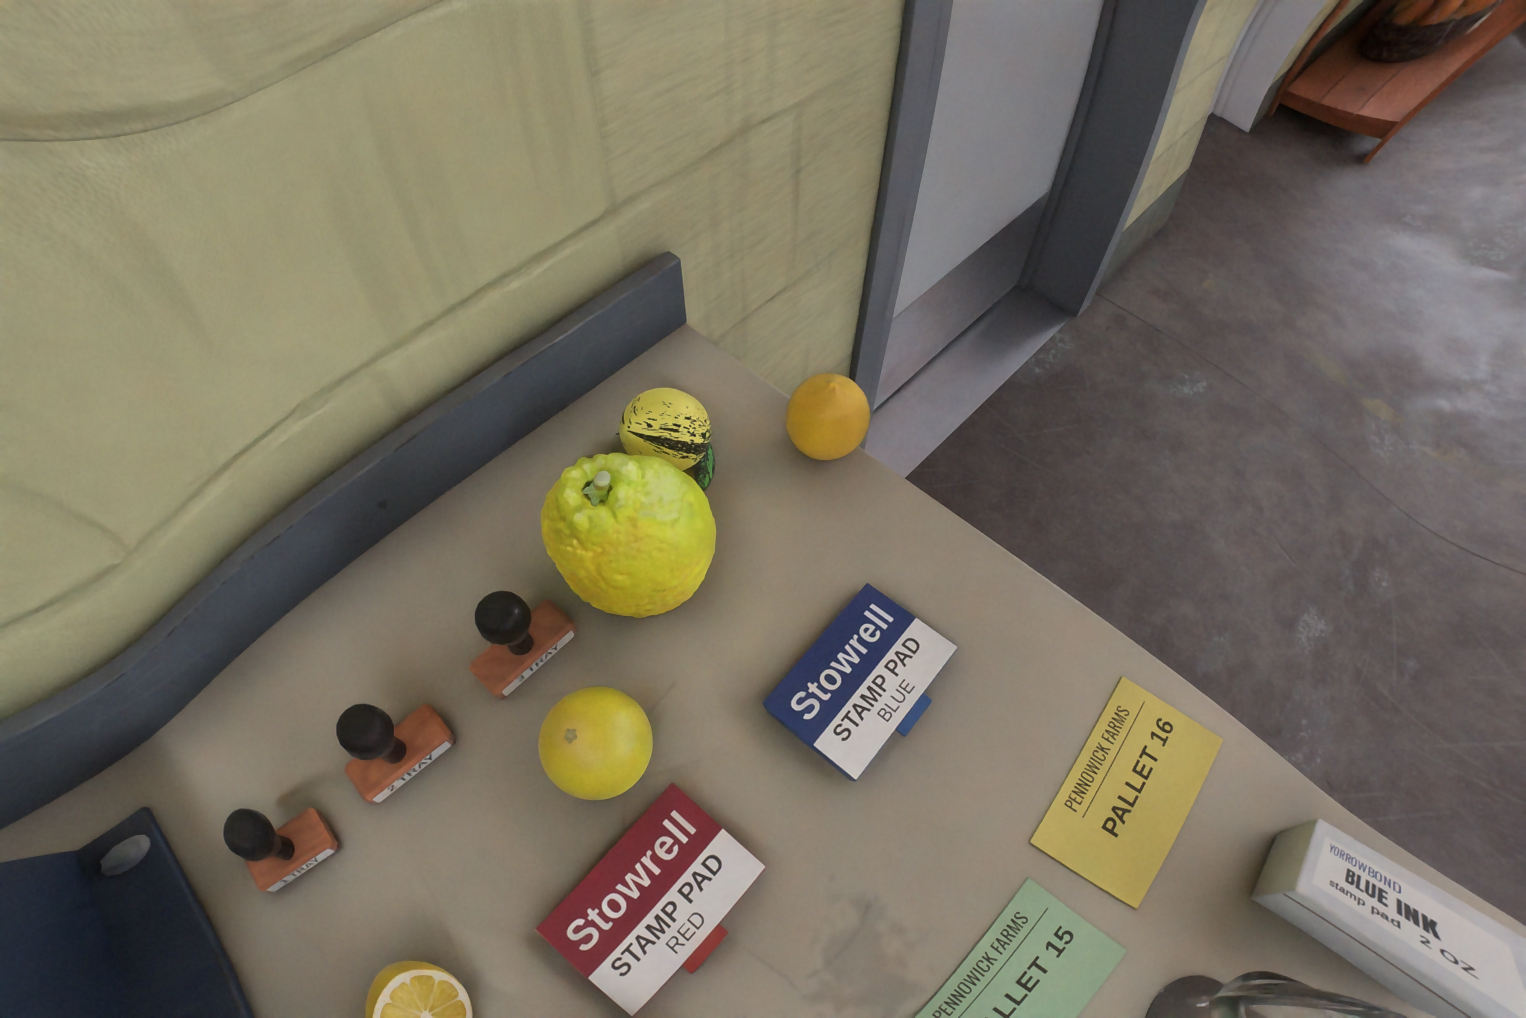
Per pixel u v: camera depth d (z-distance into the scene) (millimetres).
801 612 522
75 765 429
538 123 464
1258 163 2419
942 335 1790
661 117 538
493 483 576
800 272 812
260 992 382
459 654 503
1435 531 1610
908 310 1541
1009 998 394
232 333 388
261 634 504
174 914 398
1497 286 2094
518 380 555
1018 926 417
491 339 547
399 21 346
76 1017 366
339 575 533
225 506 451
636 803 455
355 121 369
